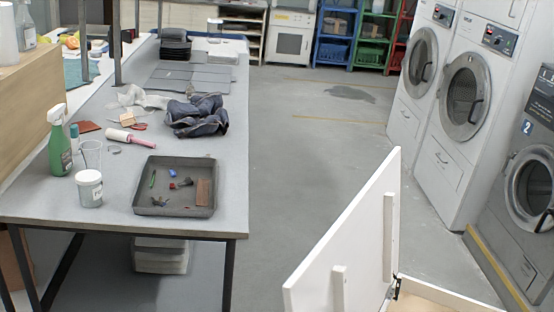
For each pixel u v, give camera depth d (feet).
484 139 8.486
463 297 4.516
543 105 7.214
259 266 8.026
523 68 7.719
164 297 6.058
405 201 10.703
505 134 8.429
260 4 19.031
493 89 8.262
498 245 8.217
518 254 7.568
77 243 7.931
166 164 5.340
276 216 9.542
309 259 2.579
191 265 6.736
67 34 10.318
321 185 10.964
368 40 20.201
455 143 9.666
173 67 8.903
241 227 4.406
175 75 8.437
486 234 8.676
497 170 8.869
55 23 20.105
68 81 7.503
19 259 4.501
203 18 18.641
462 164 9.285
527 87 7.924
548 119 7.066
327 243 2.751
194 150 5.792
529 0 7.195
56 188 4.609
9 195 4.374
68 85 7.328
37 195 4.444
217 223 4.419
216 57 9.578
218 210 4.626
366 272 3.645
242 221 4.500
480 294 7.882
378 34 20.473
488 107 8.385
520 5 7.434
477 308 4.463
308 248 8.665
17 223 4.116
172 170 5.180
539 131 7.285
